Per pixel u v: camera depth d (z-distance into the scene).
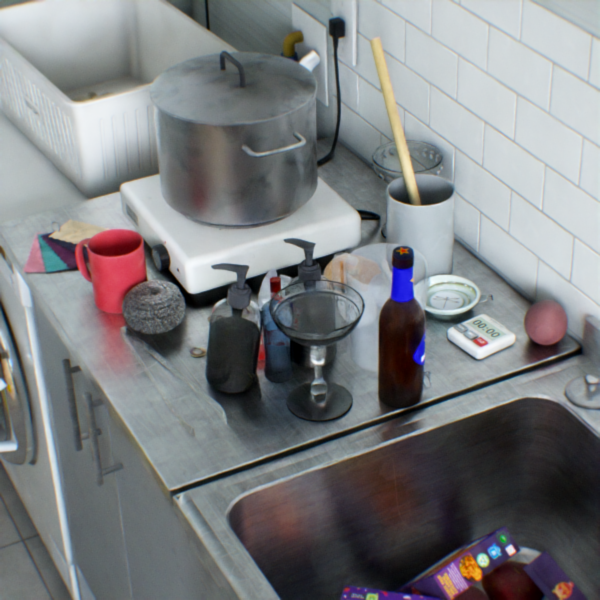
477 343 1.948
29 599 2.857
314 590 1.872
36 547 2.982
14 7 2.706
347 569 1.882
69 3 2.758
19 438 2.667
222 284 2.093
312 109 2.082
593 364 1.934
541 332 1.937
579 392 1.872
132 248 2.097
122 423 1.873
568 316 1.985
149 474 1.987
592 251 1.888
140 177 2.493
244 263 2.089
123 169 2.464
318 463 1.780
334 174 2.406
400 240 2.069
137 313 2.002
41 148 2.621
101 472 2.107
